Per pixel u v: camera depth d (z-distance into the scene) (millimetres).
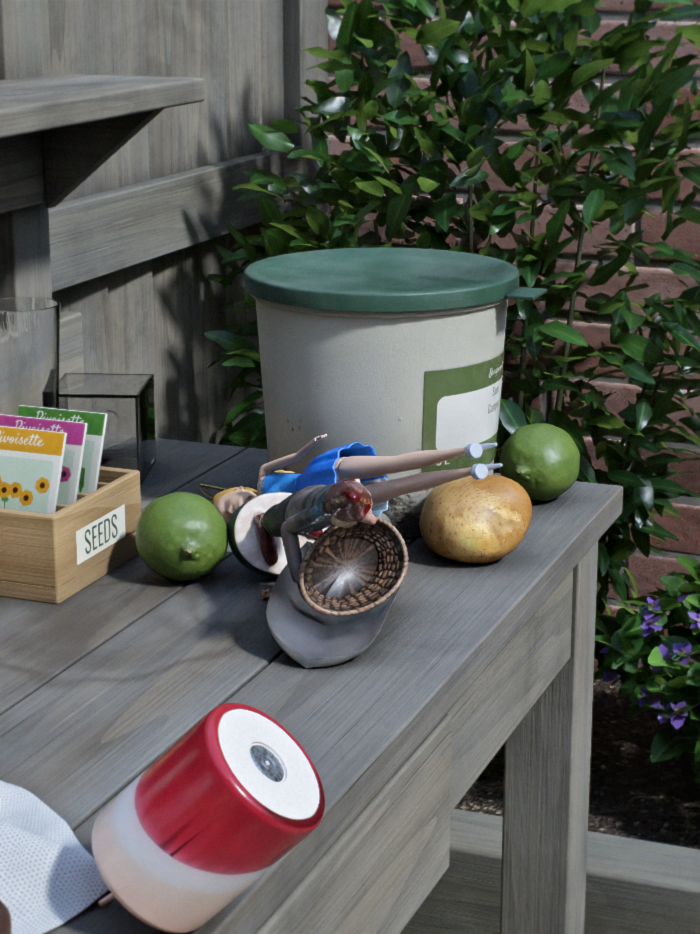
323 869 987
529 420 1969
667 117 2312
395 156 2246
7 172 1568
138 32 2011
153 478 1584
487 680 1309
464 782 1281
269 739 852
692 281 2351
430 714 1132
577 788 1576
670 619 2136
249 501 1322
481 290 1380
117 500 1351
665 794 2169
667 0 1943
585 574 1528
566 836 1573
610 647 2078
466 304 1373
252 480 1578
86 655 1201
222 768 812
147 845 829
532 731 1560
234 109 2266
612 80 2328
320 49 1991
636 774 2233
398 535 1250
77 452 1329
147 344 2101
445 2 2156
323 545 1240
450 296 1364
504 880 1605
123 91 1478
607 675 2095
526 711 1416
